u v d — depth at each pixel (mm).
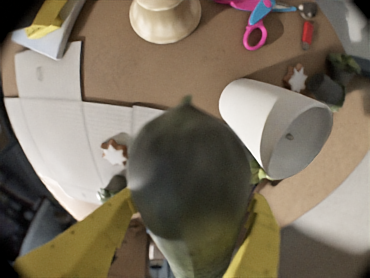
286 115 61
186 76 135
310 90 141
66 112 127
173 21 76
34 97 93
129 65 116
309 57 118
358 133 107
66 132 146
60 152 166
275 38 106
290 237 219
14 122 94
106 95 132
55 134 142
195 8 78
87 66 103
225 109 142
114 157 180
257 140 84
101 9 64
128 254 327
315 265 119
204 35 106
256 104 88
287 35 101
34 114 108
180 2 53
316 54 112
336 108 117
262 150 79
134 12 71
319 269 104
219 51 119
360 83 88
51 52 64
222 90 151
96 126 152
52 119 126
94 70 108
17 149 843
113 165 191
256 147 87
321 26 77
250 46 108
